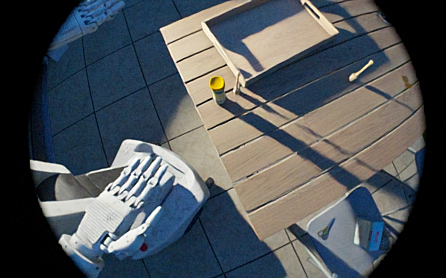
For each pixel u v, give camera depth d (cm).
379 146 50.3
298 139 51.6
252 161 50.7
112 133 131.4
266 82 55.7
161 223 81.7
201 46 59.2
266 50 57.4
